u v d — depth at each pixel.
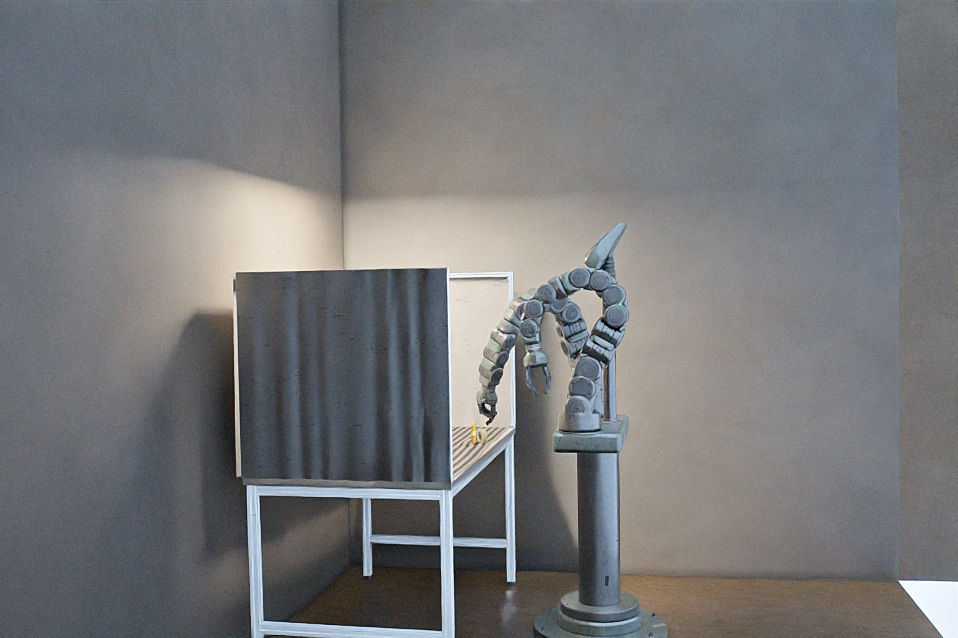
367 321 3.512
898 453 4.740
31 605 2.567
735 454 4.876
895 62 4.678
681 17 4.846
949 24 4.629
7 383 2.487
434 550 5.163
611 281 3.815
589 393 3.826
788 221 4.792
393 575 5.044
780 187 4.793
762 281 4.824
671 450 4.931
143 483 3.147
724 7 4.808
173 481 3.343
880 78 4.693
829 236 4.761
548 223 4.998
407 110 5.104
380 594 4.730
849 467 4.783
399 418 3.504
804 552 4.834
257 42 4.088
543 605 4.524
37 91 2.619
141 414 3.141
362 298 3.510
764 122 4.795
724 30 4.812
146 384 3.175
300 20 4.586
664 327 4.915
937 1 4.634
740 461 4.873
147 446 3.175
